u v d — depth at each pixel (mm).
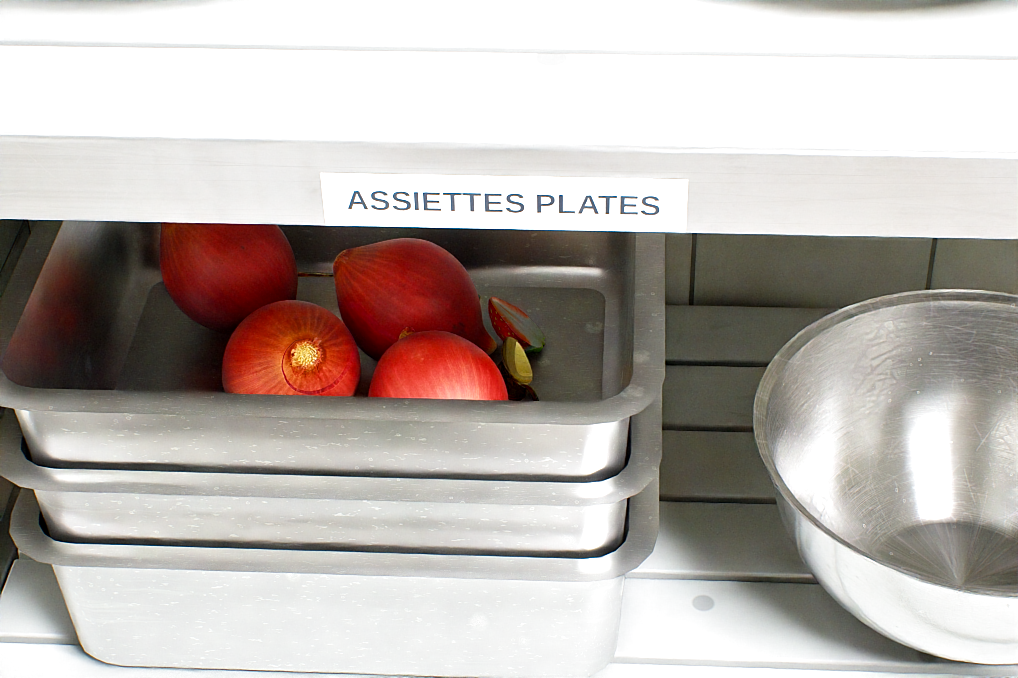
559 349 1048
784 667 1004
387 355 946
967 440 1084
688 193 670
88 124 672
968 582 1040
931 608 905
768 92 681
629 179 667
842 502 1060
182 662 992
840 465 1067
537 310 1077
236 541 931
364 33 720
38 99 686
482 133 663
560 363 1039
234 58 707
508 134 663
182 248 1021
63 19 733
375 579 939
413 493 887
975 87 681
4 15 737
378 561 922
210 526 925
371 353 1007
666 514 1089
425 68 698
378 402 862
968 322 1065
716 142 659
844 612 1026
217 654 985
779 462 1020
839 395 1065
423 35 718
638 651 1007
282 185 679
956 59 698
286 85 691
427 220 683
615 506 908
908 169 659
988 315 1061
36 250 962
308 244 1099
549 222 680
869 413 1077
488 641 965
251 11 736
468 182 671
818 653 1003
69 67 704
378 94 684
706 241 1223
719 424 1152
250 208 686
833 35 712
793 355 1024
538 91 684
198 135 670
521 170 669
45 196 688
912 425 1084
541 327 1064
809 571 1051
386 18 729
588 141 662
